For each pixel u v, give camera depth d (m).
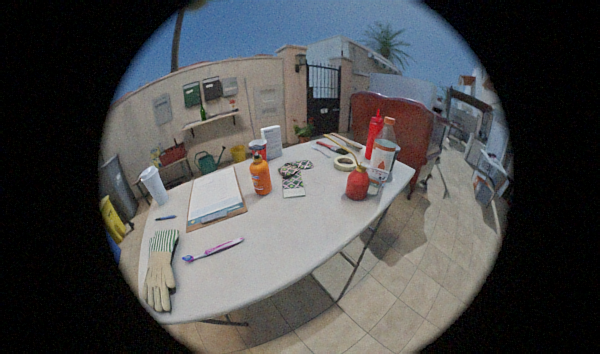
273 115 2.466
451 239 0.845
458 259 0.635
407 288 0.634
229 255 0.277
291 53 1.884
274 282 0.235
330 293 0.723
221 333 0.390
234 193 0.467
